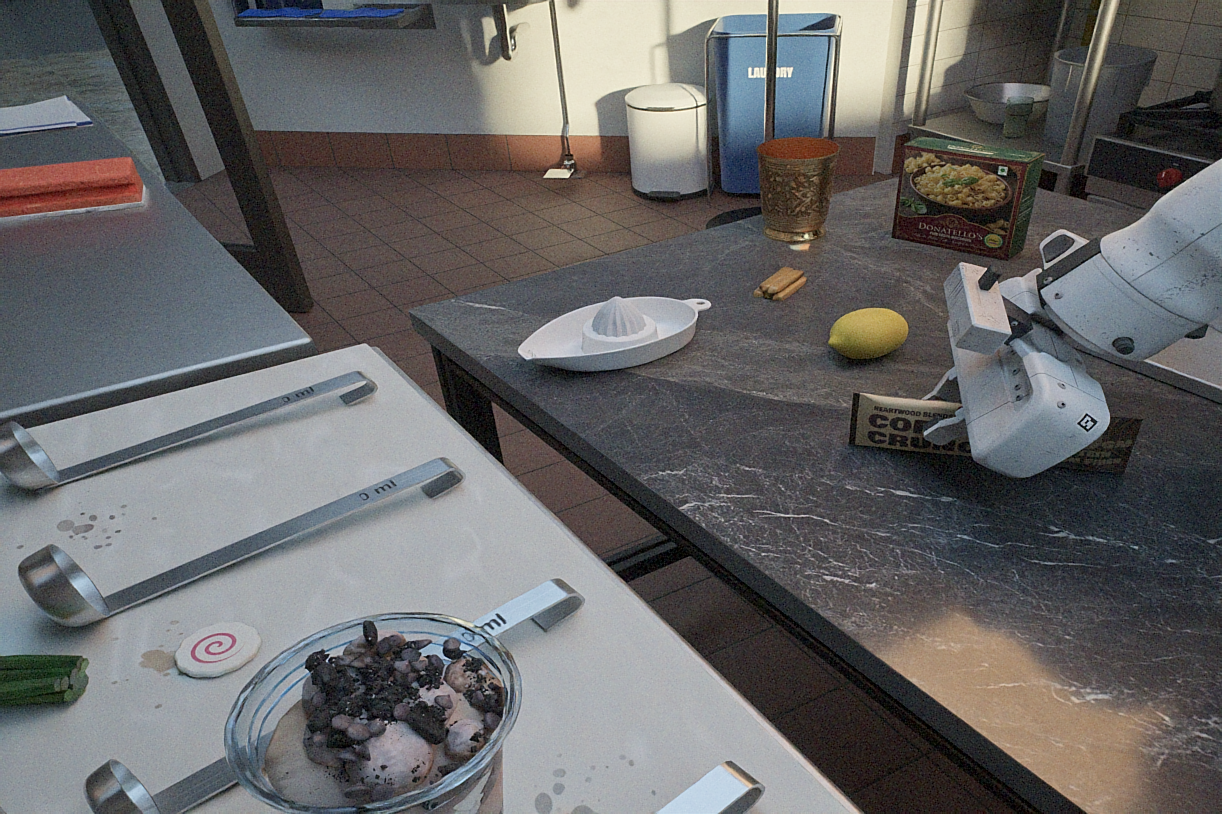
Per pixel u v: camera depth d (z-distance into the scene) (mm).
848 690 1472
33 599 518
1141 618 636
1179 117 2568
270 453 690
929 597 658
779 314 1018
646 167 3196
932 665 608
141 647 537
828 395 879
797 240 1173
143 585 570
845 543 707
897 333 904
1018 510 731
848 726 1417
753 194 3267
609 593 553
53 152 1316
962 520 724
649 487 776
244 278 948
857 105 3233
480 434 1162
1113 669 601
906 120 3274
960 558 689
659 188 3224
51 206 1103
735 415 857
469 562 581
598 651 517
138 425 729
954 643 623
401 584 568
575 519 1841
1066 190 2820
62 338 855
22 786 466
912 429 775
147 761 474
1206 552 686
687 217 3120
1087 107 2667
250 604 560
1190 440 798
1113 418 734
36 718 500
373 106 3523
